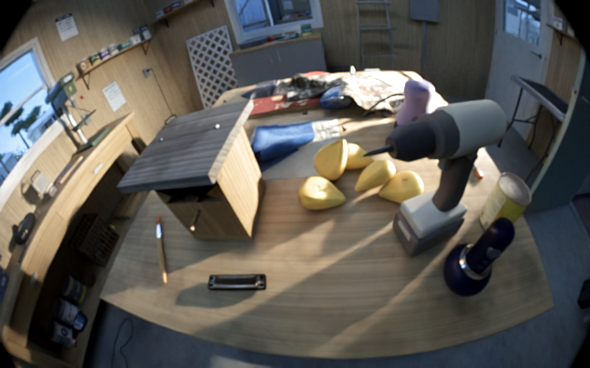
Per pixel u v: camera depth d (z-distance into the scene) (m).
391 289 0.304
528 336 0.551
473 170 0.419
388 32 1.911
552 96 0.780
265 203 0.477
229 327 0.309
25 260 0.510
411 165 0.469
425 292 0.285
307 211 0.441
